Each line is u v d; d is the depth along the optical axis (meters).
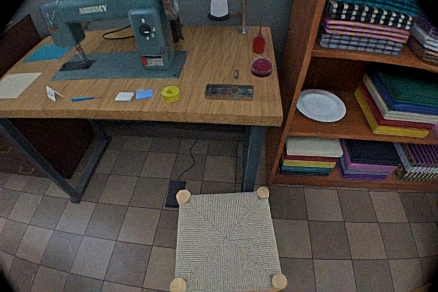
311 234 1.085
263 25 0.889
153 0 0.524
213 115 0.550
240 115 0.541
